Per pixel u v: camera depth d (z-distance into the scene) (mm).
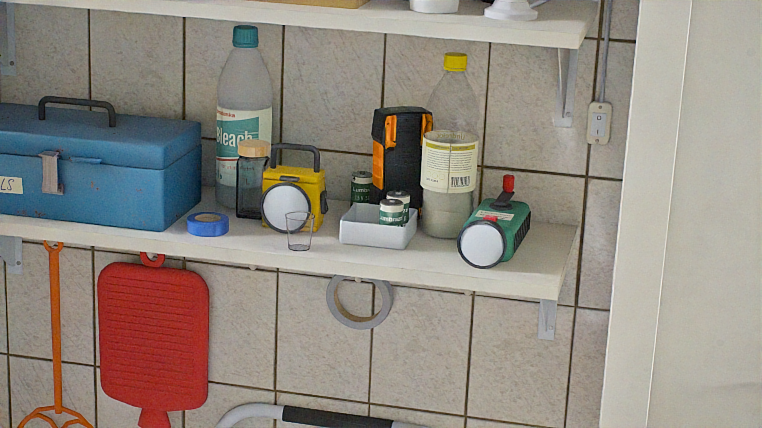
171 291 2306
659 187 1664
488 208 2050
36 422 2482
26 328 2433
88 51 2266
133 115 2181
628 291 1707
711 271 1686
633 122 1649
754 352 1702
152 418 2384
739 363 1710
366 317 2272
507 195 2081
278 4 1923
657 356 1730
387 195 2063
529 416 2273
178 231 2059
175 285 2300
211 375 2379
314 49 2181
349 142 2211
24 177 2073
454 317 2253
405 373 2299
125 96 2273
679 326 1714
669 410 1746
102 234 2034
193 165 2145
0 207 2096
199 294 2298
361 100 2188
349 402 2336
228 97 2235
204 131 2260
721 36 1608
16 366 2459
